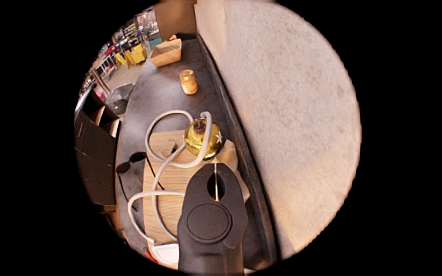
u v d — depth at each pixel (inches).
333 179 2.44
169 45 27.24
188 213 3.43
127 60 91.31
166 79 21.06
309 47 2.28
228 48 10.11
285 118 5.13
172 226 9.36
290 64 3.63
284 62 3.92
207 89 18.71
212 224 3.06
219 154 12.59
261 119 7.84
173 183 11.75
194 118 15.95
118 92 56.24
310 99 3.25
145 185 11.52
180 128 15.27
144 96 19.07
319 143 3.21
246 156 10.00
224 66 13.70
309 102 3.35
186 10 24.88
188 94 18.35
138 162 13.07
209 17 12.50
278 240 6.54
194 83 16.46
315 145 3.43
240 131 11.20
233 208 3.64
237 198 4.05
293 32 2.53
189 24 31.30
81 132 24.04
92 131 32.10
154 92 19.33
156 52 25.59
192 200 3.99
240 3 4.19
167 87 19.70
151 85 20.57
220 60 14.79
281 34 3.20
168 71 22.61
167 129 15.28
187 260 1.97
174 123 15.70
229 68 11.93
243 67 8.31
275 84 5.17
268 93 6.08
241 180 11.84
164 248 7.05
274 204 7.67
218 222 3.13
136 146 14.18
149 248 7.30
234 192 4.35
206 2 10.37
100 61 70.91
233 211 3.52
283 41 3.34
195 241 2.71
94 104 38.78
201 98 17.74
